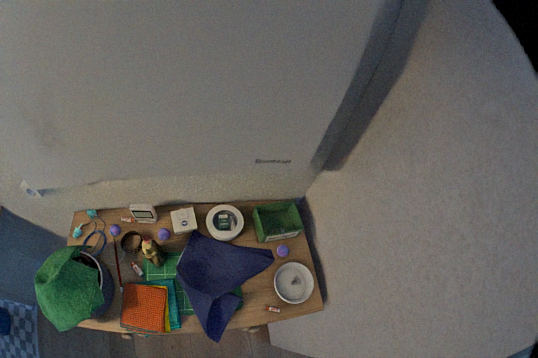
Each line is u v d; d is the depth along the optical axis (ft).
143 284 1.560
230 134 0.870
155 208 2.032
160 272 1.691
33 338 2.555
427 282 0.768
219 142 0.901
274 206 2.057
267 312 1.630
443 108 0.583
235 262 1.814
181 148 0.895
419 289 0.819
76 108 0.575
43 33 0.256
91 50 0.410
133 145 0.820
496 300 0.269
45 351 2.516
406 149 0.919
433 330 0.634
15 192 1.372
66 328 0.982
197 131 0.828
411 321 0.825
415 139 0.835
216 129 0.835
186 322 1.503
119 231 1.774
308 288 1.730
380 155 1.152
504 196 0.298
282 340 3.093
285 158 1.053
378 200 1.215
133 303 1.424
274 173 1.937
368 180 1.303
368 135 1.237
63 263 1.172
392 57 0.805
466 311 0.447
